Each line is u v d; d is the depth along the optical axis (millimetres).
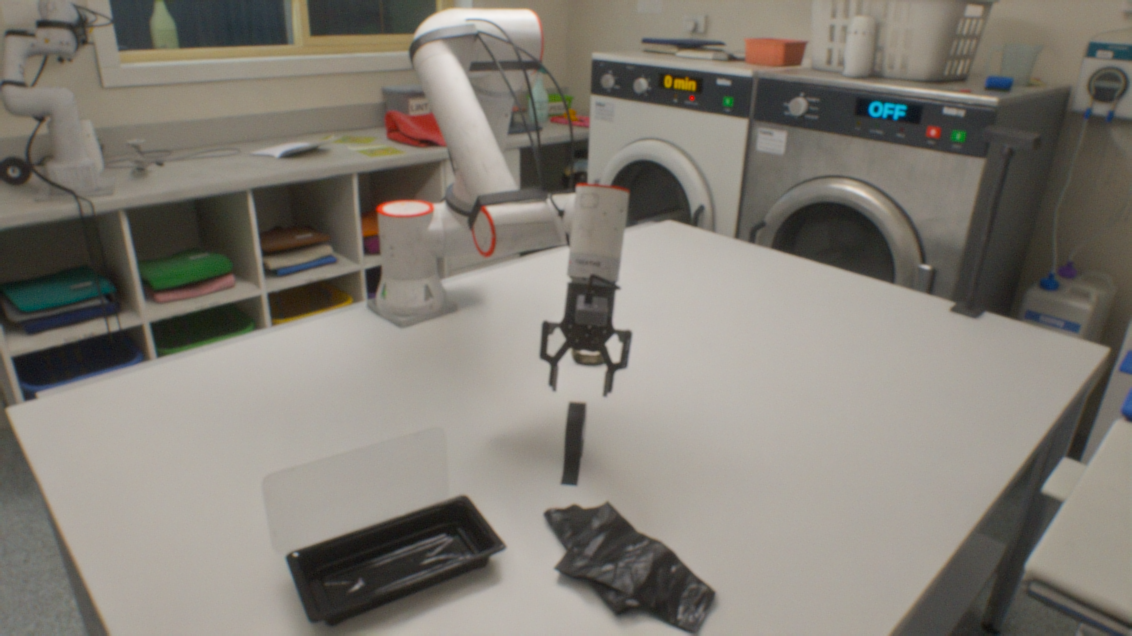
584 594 863
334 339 1469
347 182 2625
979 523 1014
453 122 1170
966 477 1098
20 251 2420
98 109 2471
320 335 1484
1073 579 732
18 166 2126
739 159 2381
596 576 860
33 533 2064
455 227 1545
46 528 2086
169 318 2774
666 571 877
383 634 799
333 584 859
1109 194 2305
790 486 1068
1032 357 1487
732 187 2428
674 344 1495
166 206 2705
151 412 1197
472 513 949
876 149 2049
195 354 1391
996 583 1792
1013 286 2477
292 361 1378
